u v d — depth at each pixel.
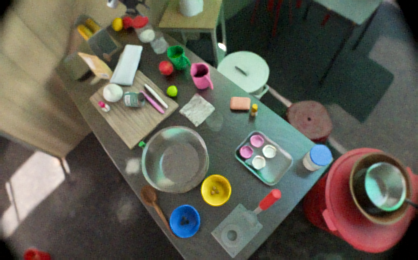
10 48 1.044
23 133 1.425
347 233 0.772
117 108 1.030
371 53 1.881
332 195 0.847
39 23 1.104
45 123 1.530
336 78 1.823
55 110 1.534
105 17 1.395
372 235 0.748
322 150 0.713
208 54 1.838
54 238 1.595
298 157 0.813
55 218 1.670
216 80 1.033
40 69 1.274
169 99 1.004
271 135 0.869
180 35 2.026
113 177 1.754
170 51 1.061
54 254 1.536
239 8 2.330
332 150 1.564
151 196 0.833
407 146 1.461
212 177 0.800
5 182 1.911
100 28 1.127
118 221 1.588
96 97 1.085
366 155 0.805
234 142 0.881
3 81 1.116
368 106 1.662
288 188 0.771
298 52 2.009
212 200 0.780
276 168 0.807
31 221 1.688
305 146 0.827
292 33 2.127
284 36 2.124
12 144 2.108
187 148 0.901
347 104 1.701
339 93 1.756
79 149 1.928
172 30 1.489
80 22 1.182
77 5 1.228
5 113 1.229
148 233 1.519
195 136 0.829
